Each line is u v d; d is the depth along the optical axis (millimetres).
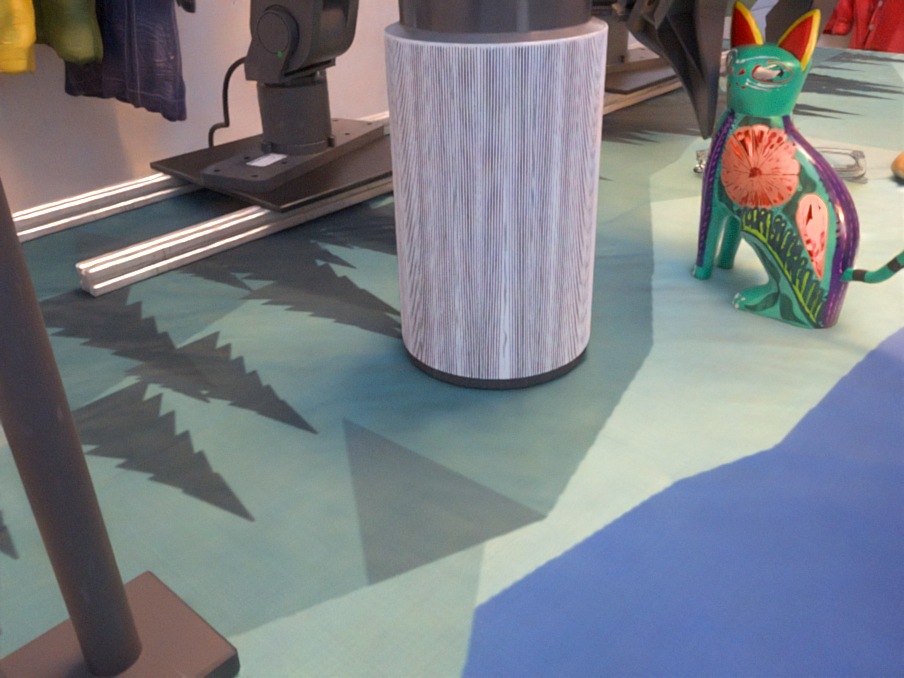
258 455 402
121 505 372
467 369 442
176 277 592
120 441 416
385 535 350
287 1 656
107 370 479
